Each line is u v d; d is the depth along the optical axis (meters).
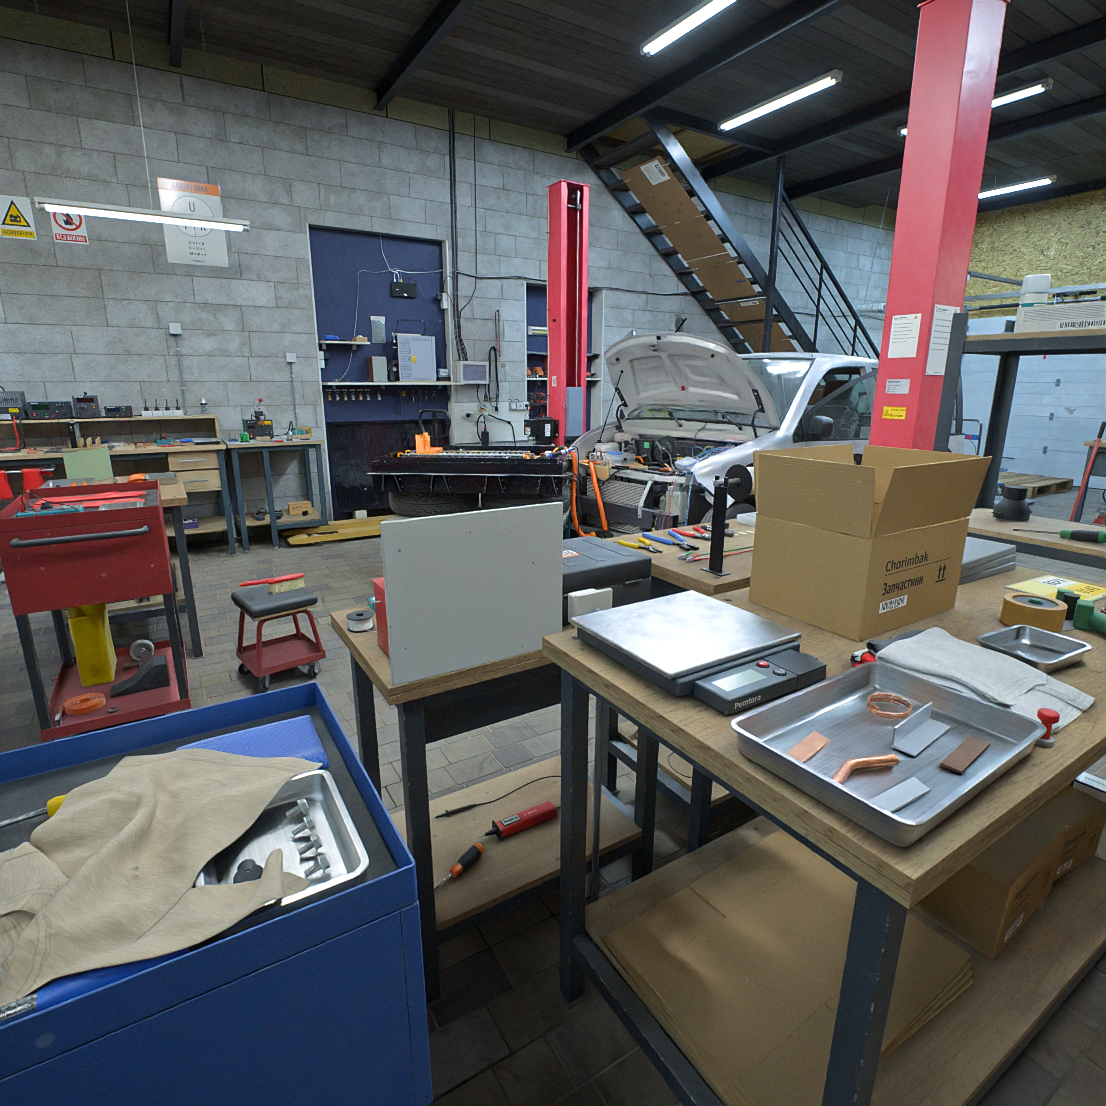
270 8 4.051
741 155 6.678
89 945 0.536
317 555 4.882
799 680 0.953
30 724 2.454
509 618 1.222
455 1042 1.272
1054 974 1.197
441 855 1.510
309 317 5.353
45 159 4.257
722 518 1.518
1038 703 0.906
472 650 1.193
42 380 4.508
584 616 1.134
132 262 4.635
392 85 4.837
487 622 1.197
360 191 5.349
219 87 4.679
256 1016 0.544
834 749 0.803
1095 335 1.459
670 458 4.113
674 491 3.878
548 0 3.982
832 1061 0.745
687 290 7.439
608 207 6.643
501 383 6.431
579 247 5.198
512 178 6.024
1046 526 1.762
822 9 3.810
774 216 6.476
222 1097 0.544
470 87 5.170
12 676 2.851
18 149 4.174
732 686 0.910
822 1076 0.992
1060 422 8.341
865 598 1.122
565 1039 1.278
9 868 0.615
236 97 4.747
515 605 1.223
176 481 3.228
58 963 0.524
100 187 4.444
